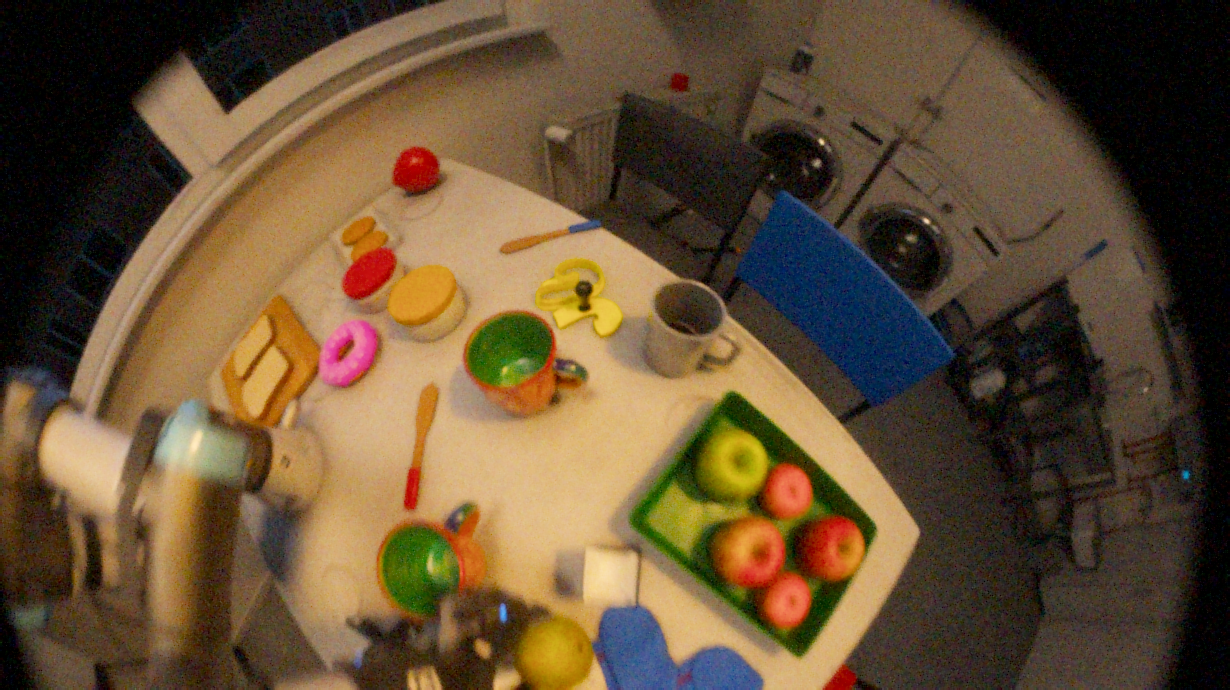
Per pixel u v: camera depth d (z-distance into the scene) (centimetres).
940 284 81.3
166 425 7.4
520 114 50.8
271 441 29.1
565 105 54.6
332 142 28.6
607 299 41.3
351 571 35.1
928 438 119.7
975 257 59.5
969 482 116.9
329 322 40.8
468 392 38.9
